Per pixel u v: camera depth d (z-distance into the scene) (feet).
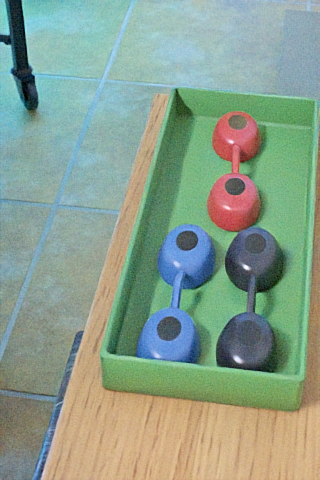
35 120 4.521
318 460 1.301
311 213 1.583
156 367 1.342
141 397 1.389
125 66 4.889
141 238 1.605
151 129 1.907
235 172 1.721
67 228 3.920
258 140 1.816
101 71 4.854
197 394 1.368
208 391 1.359
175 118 1.913
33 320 3.525
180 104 1.905
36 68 4.884
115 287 1.564
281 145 1.846
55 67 4.889
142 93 4.693
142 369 1.350
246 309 1.463
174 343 1.391
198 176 1.773
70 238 3.873
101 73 4.839
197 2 5.427
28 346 3.426
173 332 1.405
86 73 4.840
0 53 5.006
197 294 1.537
